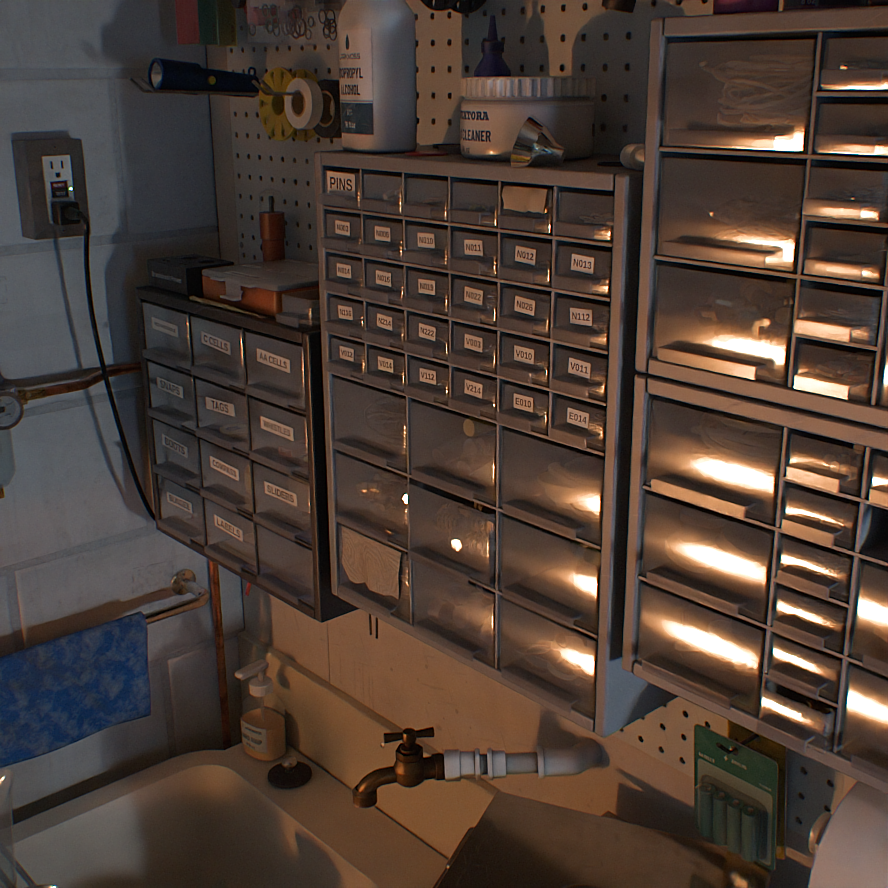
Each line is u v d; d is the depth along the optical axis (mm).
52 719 1472
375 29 1003
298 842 1527
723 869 1040
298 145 1367
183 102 1504
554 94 911
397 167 993
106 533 1571
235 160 1476
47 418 1477
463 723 1394
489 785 1373
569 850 1067
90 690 1505
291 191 1397
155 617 1555
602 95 1014
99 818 1557
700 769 1028
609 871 1039
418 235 993
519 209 893
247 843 1636
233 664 1766
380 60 1010
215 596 1692
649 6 957
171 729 1718
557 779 1284
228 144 1517
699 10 922
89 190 1446
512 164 883
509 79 907
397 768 1196
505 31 1082
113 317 1506
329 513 1188
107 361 1514
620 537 900
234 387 1281
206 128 1534
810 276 720
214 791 1656
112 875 1586
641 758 1177
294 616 1645
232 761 1654
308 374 1163
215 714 1764
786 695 824
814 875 793
